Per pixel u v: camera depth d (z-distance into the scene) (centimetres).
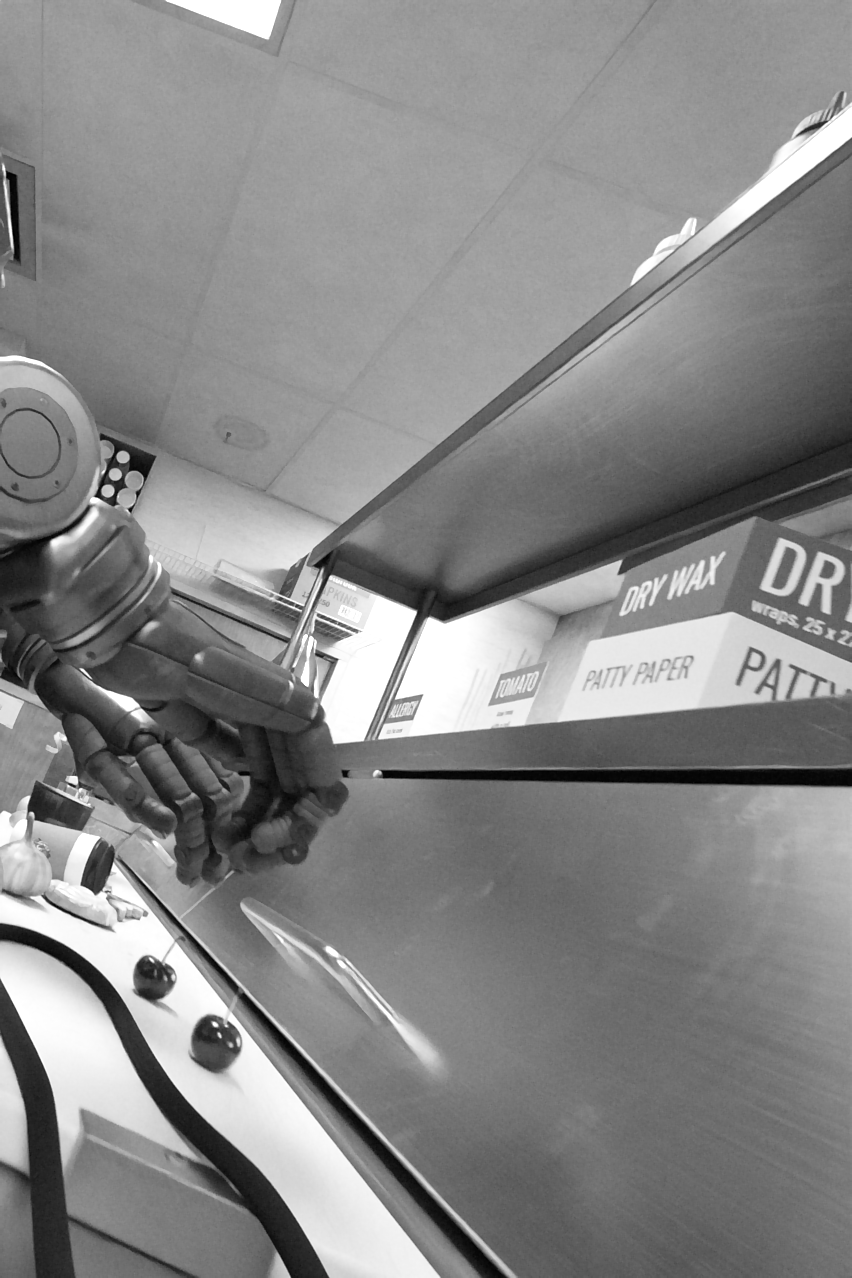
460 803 62.2
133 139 224.5
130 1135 27.7
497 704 98.0
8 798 390.0
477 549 141.7
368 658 389.5
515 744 62.6
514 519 127.6
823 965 28.2
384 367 270.7
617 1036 32.2
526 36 159.0
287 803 40.1
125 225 258.8
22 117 234.1
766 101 152.5
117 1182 25.8
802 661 49.5
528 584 140.1
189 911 91.9
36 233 281.5
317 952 47.0
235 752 42.7
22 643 54.6
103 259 279.7
